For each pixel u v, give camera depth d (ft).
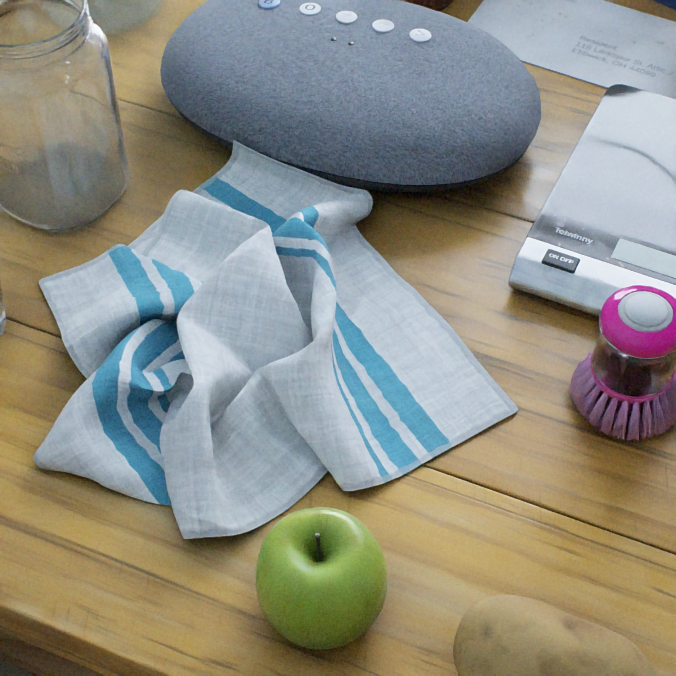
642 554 2.777
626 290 2.845
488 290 3.229
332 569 2.509
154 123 3.608
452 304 3.203
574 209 3.269
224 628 2.681
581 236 3.213
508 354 3.107
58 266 3.290
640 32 3.821
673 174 3.341
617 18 3.861
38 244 3.336
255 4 3.578
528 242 3.203
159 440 2.950
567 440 2.956
